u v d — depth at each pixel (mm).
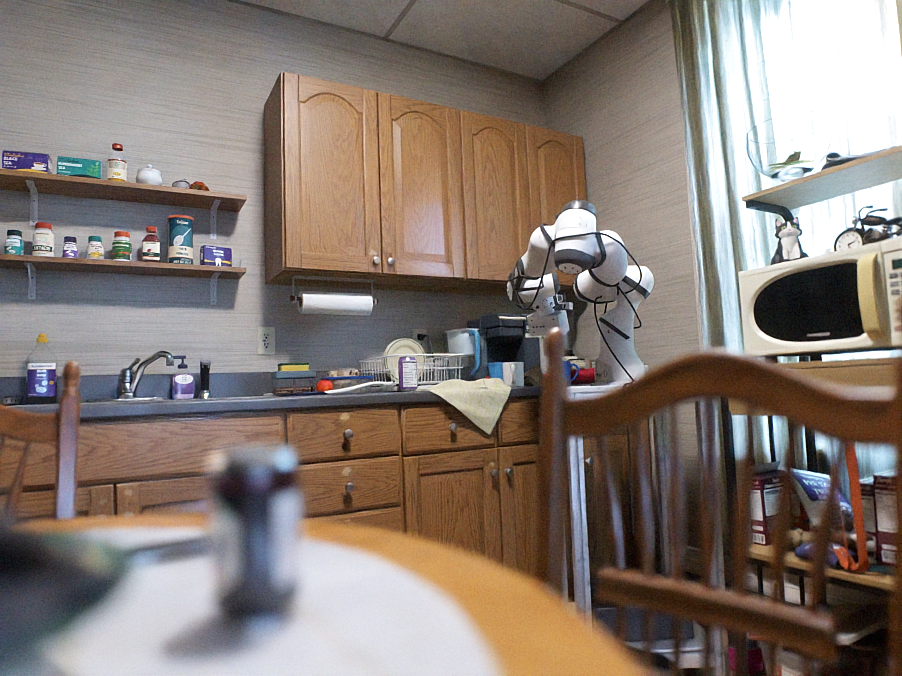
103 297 2123
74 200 2104
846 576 1338
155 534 707
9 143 2020
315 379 2454
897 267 1278
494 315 2518
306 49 2585
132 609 453
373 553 593
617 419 757
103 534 713
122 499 1562
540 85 3222
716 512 659
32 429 1064
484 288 2889
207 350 2280
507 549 2128
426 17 2617
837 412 570
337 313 2325
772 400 628
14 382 1952
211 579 416
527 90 3174
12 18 2053
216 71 2388
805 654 559
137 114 2230
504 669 338
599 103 2851
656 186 2544
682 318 2424
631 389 753
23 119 2047
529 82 3186
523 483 2188
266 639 391
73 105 2127
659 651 1672
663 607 670
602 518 2357
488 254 2567
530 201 2706
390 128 2390
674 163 2460
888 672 1562
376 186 2337
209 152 2348
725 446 1621
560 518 773
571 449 1703
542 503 785
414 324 2722
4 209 1998
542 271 1851
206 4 2391
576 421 789
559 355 825
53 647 227
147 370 2172
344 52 2673
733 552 1595
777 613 579
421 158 2448
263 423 1758
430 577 510
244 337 2352
